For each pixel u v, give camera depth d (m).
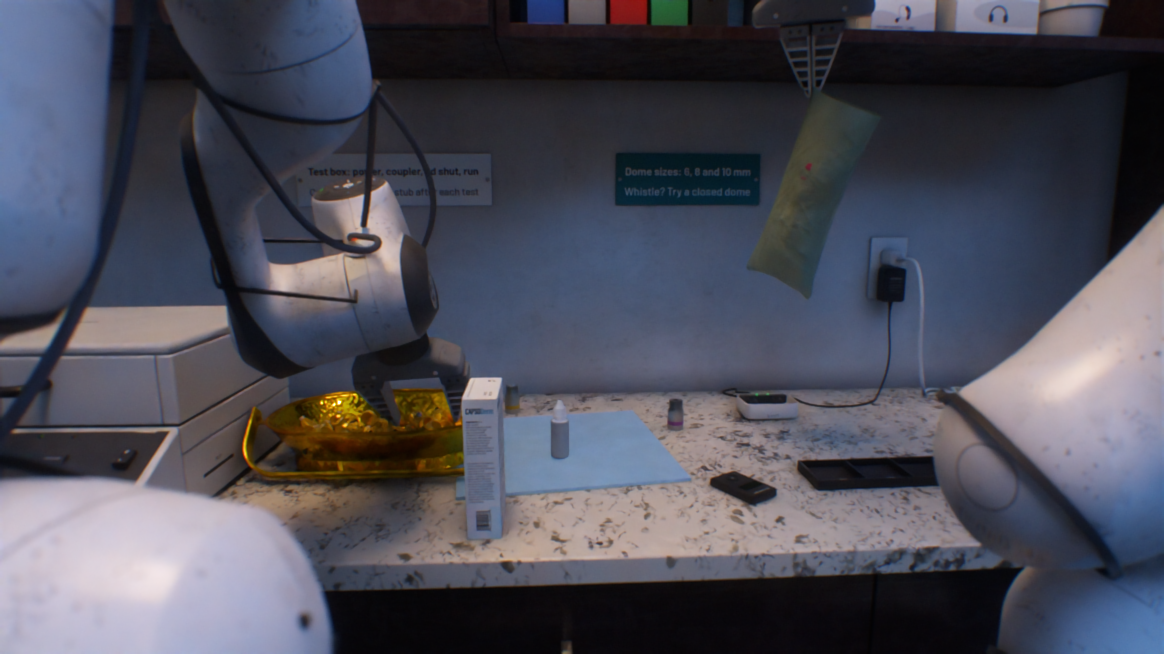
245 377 0.847
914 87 1.175
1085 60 0.969
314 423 0.934
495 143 1.154
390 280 0.581
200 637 0.143
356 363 0.783
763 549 0.657
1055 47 0.900
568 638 0.679
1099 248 1.245
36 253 0.176
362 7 0.799
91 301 1.163
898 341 1.256
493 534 0.679
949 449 0.330
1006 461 0.299
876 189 1.203
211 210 0.469
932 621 0.699
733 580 0.678
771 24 0.747
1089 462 0.278
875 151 1.191
